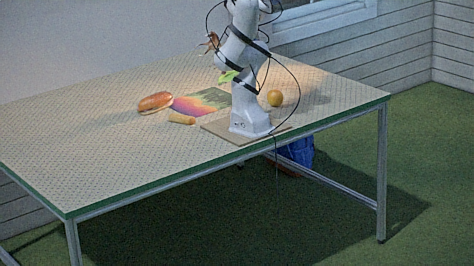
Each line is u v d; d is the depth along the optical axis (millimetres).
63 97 4309
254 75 3655
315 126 3841
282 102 4069
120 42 4588
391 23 6145
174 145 3674
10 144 3788
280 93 3990
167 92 4100
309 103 4037
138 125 3906
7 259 4080
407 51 6349
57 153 3666
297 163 5162
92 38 4475
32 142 3794
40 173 3489
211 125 3820
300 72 4450
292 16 5626
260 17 3929
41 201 3372
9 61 4224
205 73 4521
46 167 3540
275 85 4290
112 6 4490
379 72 6223
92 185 3359
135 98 4234
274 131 3717
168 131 3821
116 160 3565
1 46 4173
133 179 3388
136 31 4629
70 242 3228
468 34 6197
